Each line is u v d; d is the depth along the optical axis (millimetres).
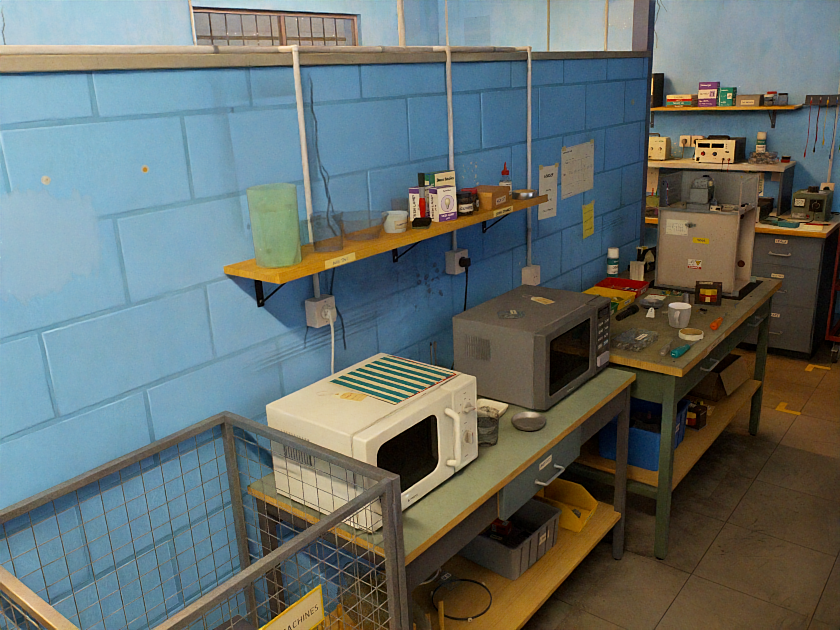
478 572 2455
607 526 2669
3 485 1481
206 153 1729
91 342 1579
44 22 3853
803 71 4742
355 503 1434
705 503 3154
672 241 3374
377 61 2107
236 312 1870
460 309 2655
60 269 1501
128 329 1643
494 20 6000
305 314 2060
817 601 2556
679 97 5087
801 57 4728
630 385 2609
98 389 1609
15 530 1516
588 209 3328
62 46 1478
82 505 1621
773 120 4920
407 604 1719
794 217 4661
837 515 3030
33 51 1435
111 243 1580
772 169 4729
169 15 4393
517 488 2029
